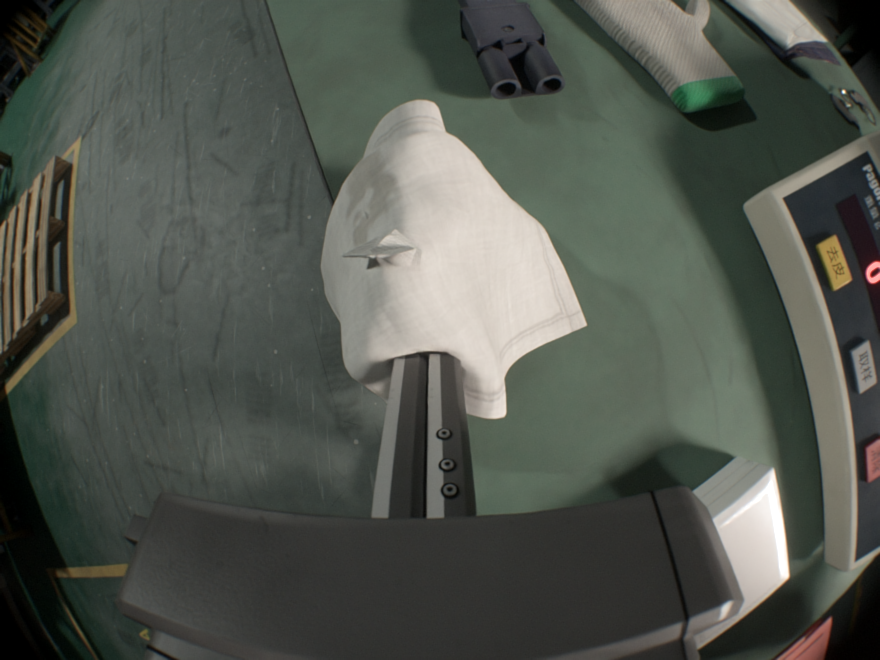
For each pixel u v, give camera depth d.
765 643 0.146
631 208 0.198
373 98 0.221
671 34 0.185
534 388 0.193
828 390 0.142
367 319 0.106
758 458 0.172
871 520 0.107
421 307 0.100
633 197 0.198
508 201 0.145
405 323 0.101
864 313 0.121
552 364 0.193
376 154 0.111
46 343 1.239
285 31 0.241
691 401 0.182
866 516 0.110
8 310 1.164
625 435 0.185
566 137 0.206
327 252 0.153
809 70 0.193
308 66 0.232
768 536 0.131
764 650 0.144
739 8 0.192
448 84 0.218
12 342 1.162
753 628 0.151
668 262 0.192
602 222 0.198
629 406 0.186
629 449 0.184
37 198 1.221
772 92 0.195
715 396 0.181
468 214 0.105
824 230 0.133
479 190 0.117
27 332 1.201
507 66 0.188
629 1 0.191
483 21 0.190
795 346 0.176
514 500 0.187
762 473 0.140
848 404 0.128
